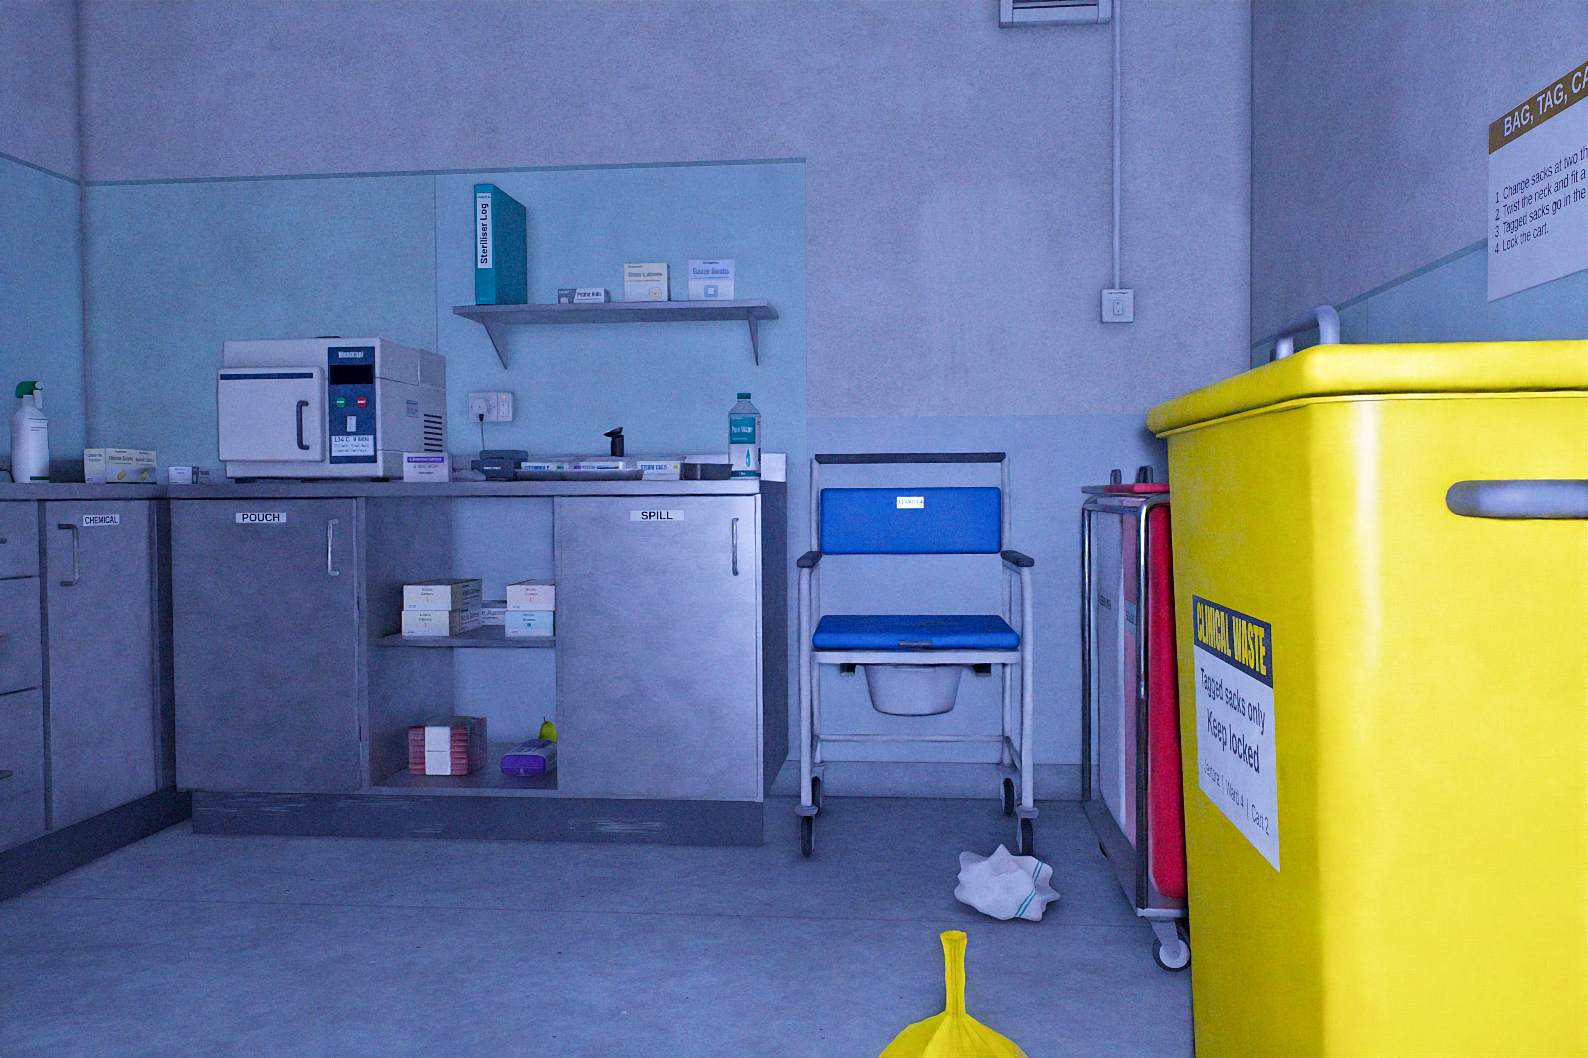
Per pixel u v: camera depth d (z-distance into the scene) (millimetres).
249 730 3184
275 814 3257
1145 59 3496
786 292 3614
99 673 2962
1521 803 865
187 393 3803
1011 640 2945
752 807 3132
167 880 2882
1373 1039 889
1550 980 871
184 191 3785
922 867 2942
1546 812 863
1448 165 2167
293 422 3204
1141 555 2227
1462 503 828
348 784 3163
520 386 3700
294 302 3761
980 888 2616
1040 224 3538
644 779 3087
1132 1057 1947
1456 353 837
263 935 2516
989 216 3551
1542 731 860
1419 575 861
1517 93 1914
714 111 3620
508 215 3525
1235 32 3470
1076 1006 2142
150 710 3157
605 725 3092
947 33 3547
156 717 3199
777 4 3592
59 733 2825
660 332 3654
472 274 3704
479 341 3708
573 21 3652
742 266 3624
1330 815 901
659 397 3660
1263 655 1040
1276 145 3222
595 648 3089
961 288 3565
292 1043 2018
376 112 3719
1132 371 3525
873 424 3602
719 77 3615
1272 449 993
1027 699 2947
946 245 3566
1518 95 1911
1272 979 1063
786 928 2536
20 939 2503
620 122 3648
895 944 2442
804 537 3631
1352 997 896
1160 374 3518
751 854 3057
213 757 3196
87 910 2676
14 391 3531
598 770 3097
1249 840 1113
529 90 3671
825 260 3601
